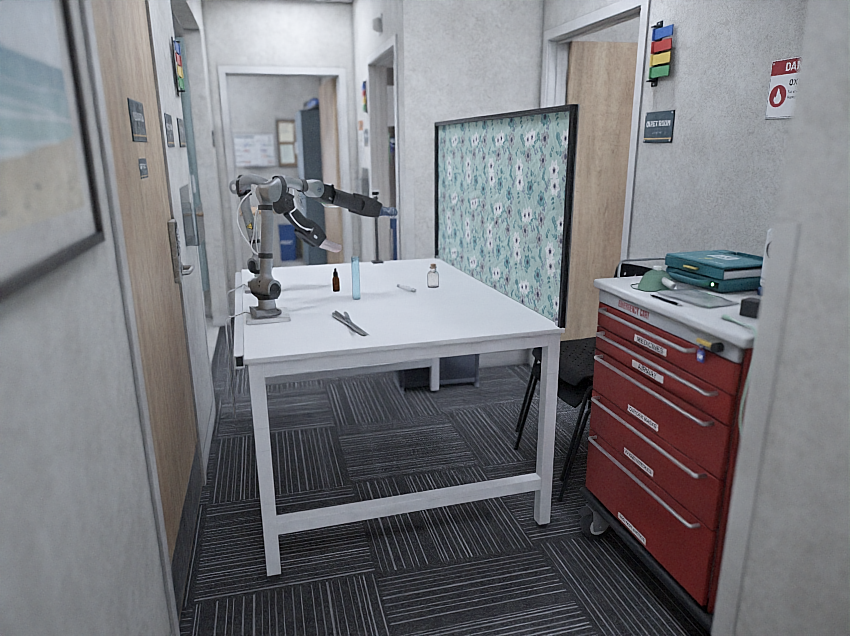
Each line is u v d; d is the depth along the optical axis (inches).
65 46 45.73
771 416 42.41
